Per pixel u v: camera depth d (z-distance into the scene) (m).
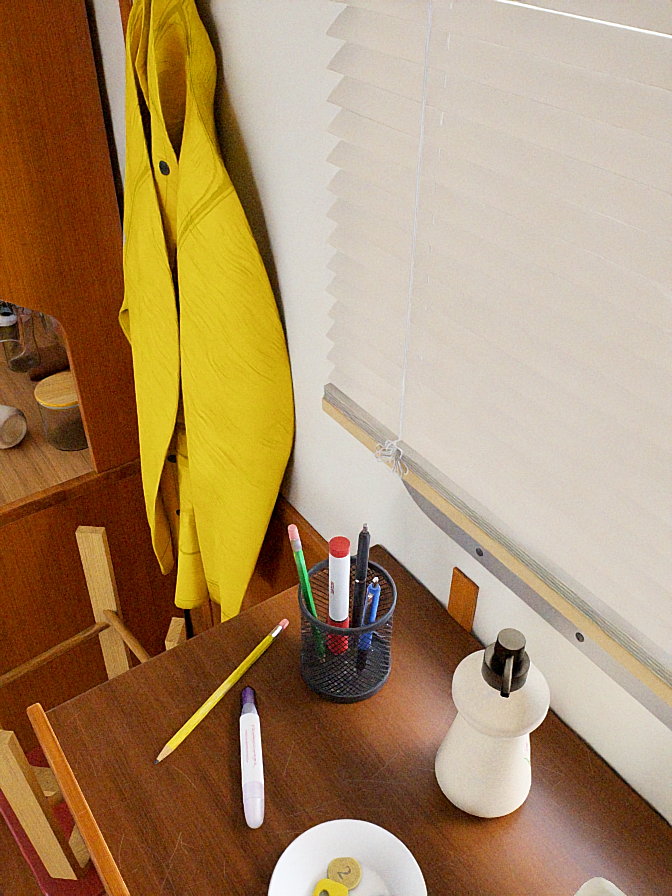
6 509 1.270
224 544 1.011
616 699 0.618
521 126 0.442
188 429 0.942
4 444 1.362
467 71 0.458
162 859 0.590
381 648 0.737
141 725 0.677
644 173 0.388
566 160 0.437
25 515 1.293
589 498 0.495
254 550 1.010
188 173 0.783
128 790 0.632
